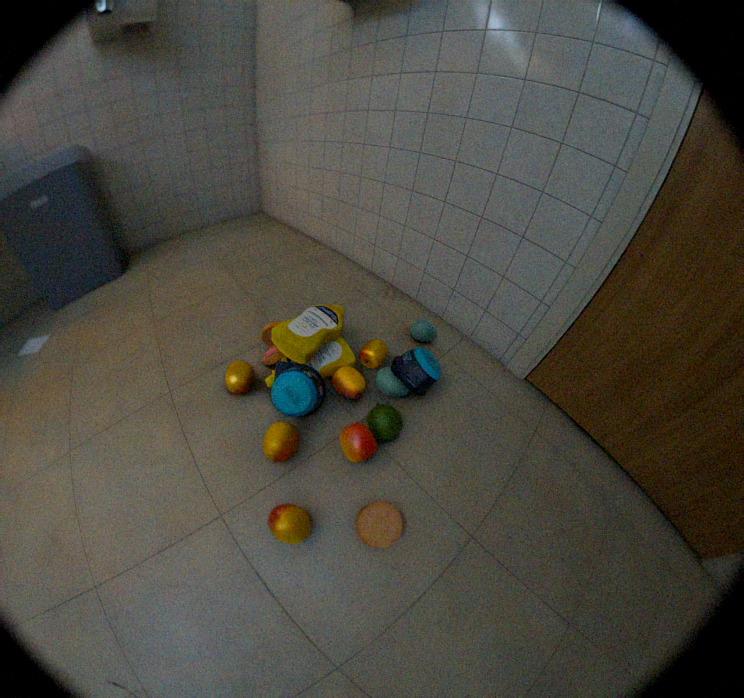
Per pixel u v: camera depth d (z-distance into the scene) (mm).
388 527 322
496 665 169
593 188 258
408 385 469
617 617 166
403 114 440
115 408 399
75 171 384
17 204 273
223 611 217
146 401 426
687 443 234
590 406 435
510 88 250
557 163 283
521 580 266
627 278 281
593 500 352
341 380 461
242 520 318
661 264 217
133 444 360
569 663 136
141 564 228
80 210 480
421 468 409
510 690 131
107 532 240
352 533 327
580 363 427
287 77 586
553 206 335
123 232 817
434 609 247
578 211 302
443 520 347
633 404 340
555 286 410
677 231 170
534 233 393
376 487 381
